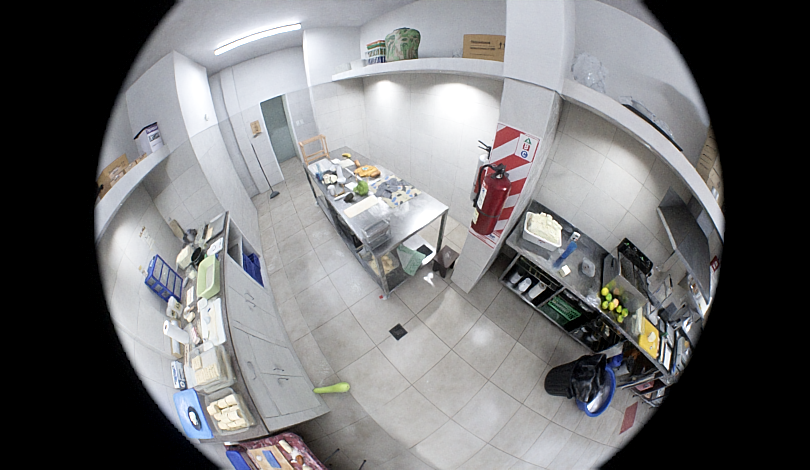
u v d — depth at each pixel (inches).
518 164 33.02
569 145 41.77
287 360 40.44
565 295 47.61
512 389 38.96
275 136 158.26
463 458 19.20
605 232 39.92
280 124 155.15
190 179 35.91
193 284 27.90
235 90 70.59
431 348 56.04
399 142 112.80
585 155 38.34
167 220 29.15
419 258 79.04
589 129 33.30
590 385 17.01
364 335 59.52
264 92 91.88
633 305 21.86
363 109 122.71
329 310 66.18
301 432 23.39
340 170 75.51
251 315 39.02
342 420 32.12
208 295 26.45
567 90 22.10
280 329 52.66
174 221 32.23
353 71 72.45
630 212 29.12
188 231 40.03
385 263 72.58
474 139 71.82
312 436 23.40
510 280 68.29
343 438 25.91
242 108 85.29
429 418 34.89
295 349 50.85
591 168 38.20
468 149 76.94
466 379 45.63
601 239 41.99
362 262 77.29
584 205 45.02
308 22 49.70
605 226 39.46
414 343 57.72
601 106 17.55
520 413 29.86
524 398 34.52
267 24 32.90
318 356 50.66
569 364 32.12
